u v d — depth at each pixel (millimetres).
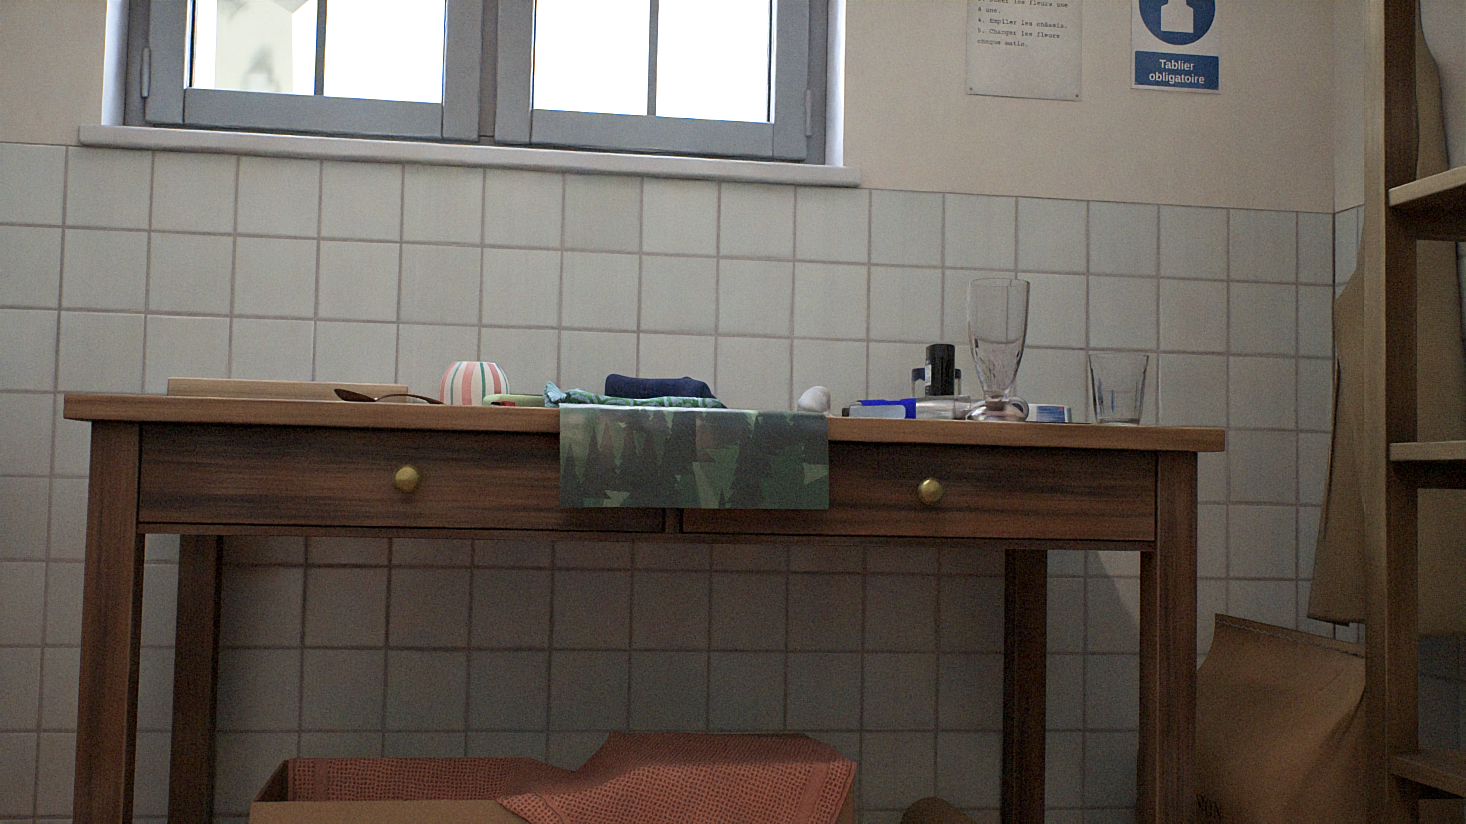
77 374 2274
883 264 2474
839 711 2421
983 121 2512
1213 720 2147
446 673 2332
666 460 1738
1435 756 1684
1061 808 2469
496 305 2374
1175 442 1859
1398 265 1723
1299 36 2606
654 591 2387
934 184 2493
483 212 2380
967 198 2500
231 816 2274
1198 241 2558
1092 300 2523
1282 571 2548
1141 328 2534
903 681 2439
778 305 2443
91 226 2290
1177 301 2546
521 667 2349
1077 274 2523
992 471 1851
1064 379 2508
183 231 2310
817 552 2430
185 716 2180
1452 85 2283
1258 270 2571
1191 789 1863
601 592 2375
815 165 2440
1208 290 2556
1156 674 1867
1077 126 2536
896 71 2494
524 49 2507
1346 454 2271
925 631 2449
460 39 2492
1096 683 2488
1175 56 2567
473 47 2494
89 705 1676
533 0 2514
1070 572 2492
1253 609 2536
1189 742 1866
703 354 2419
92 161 2295
